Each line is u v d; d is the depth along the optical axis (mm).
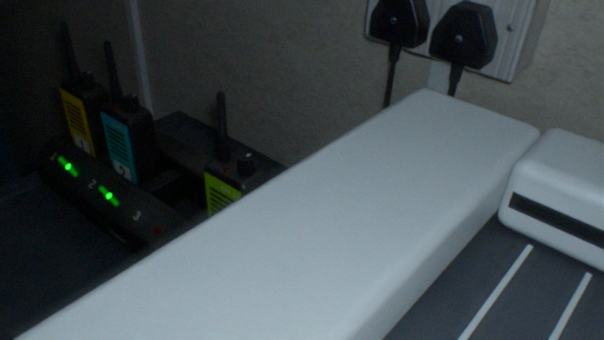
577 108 434
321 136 656
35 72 1205
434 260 228
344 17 553
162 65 831
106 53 513
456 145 281
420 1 427
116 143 551
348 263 205
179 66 800
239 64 703
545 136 286
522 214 274
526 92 457
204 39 730
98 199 558
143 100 897
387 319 209
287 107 675
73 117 595
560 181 254
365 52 555
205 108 802
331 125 636
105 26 899
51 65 1126
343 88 597
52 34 1056
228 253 208
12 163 1641
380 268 203
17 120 1446
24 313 482
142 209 530
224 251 209
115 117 529
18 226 580
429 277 234
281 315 183
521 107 466
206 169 458
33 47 1150
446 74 484
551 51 429
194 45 752
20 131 1471
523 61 422
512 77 415
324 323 181
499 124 302
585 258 261
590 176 253
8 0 1131
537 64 441
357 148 275
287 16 607
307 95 641
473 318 235
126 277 196
